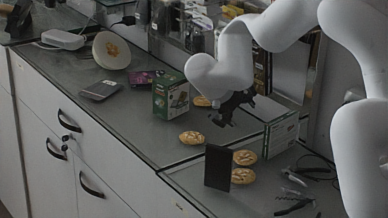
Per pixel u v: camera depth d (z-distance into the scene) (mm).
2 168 2651
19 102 2211
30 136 2213
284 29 1070
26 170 2383
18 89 2177
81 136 1786
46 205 2285
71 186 1985
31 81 2031
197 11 1649
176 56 2025
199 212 1313
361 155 855
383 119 860
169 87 1605
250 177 1395
